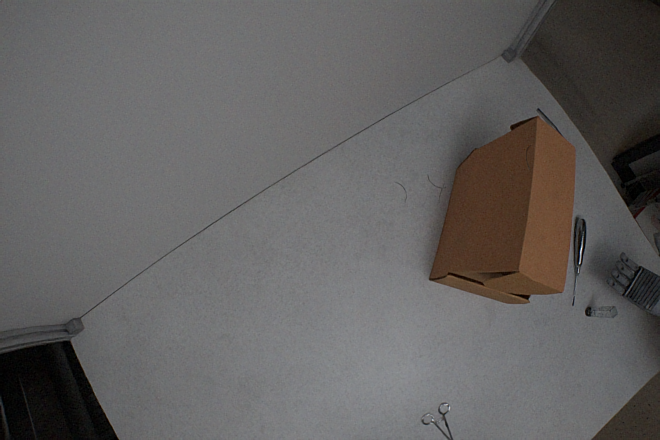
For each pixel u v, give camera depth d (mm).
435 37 506
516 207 409
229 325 607
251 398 574
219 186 540
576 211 665
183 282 624
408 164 684
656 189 1161
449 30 507
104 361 578
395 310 616
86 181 314
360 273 632
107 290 585
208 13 243
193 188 492
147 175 389
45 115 213
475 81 738
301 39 348
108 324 598
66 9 164
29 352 587
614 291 619
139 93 272
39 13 159
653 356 582
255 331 605
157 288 620
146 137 331
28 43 167
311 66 406
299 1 291
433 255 641
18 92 186
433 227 653
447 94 726
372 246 644
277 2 277
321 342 602
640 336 592
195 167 447
